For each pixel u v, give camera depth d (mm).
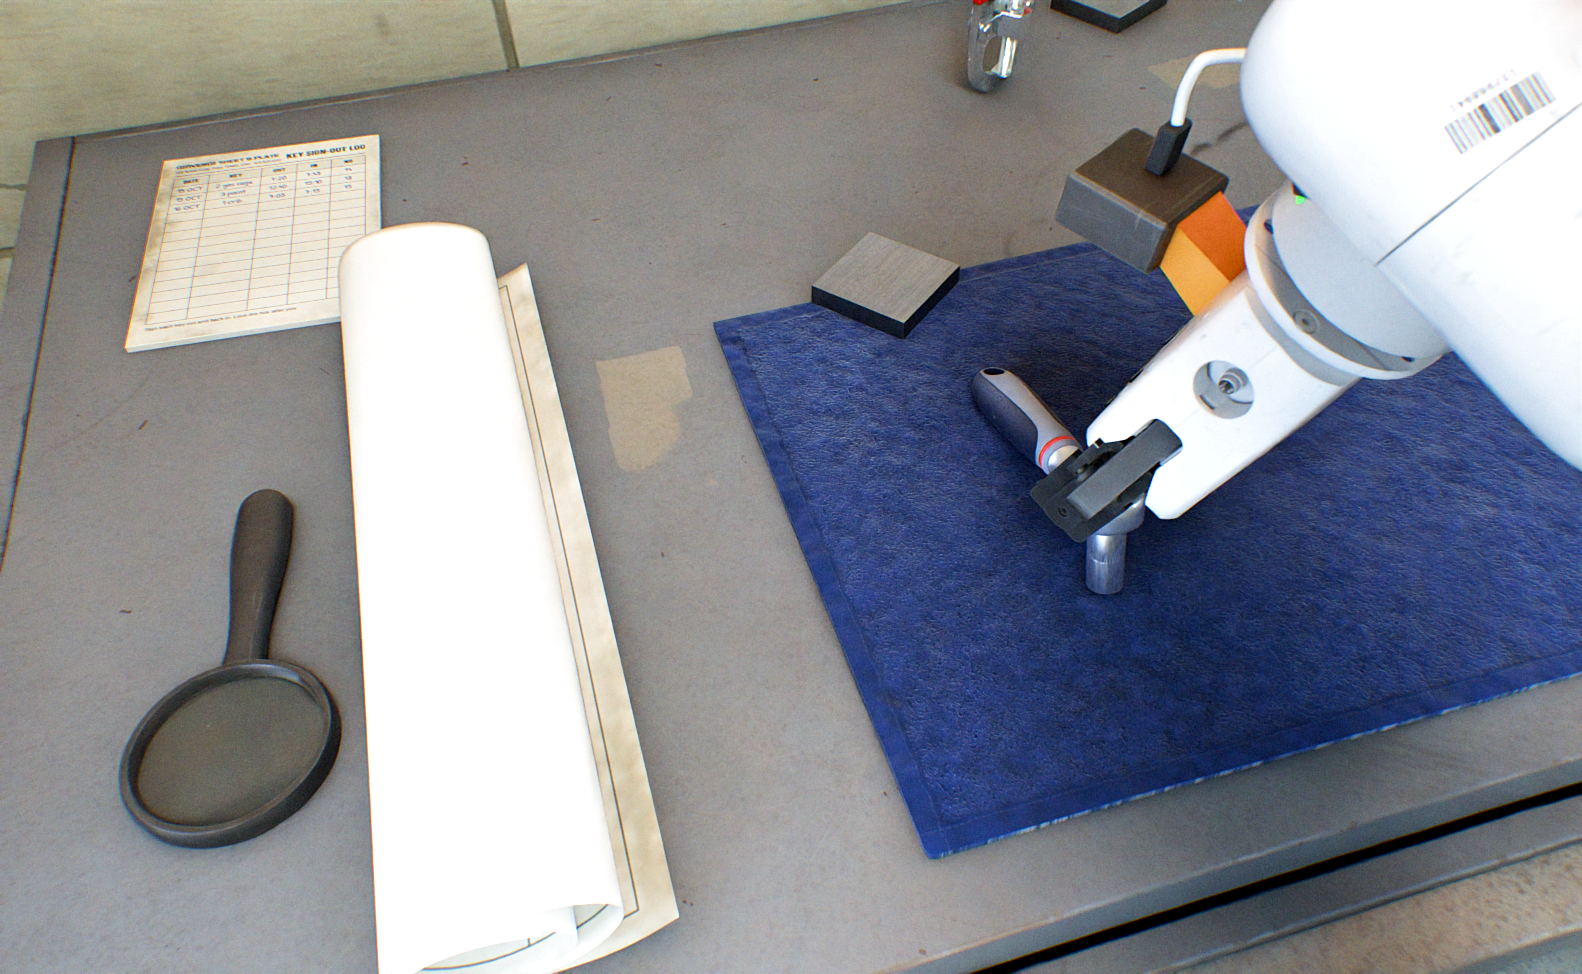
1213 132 835
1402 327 361
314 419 663
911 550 582
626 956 457
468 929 413
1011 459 622
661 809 498
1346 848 503
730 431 649
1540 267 242
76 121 867
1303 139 268
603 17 922
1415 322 358
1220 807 493
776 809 496
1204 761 502
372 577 531
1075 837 485
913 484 612
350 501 621
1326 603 555
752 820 493
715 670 543
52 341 713
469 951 457
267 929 469
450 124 869
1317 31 254
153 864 489
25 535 611
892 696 526
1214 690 525
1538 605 552
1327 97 257
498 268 753
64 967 462
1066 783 496
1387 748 509
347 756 519
